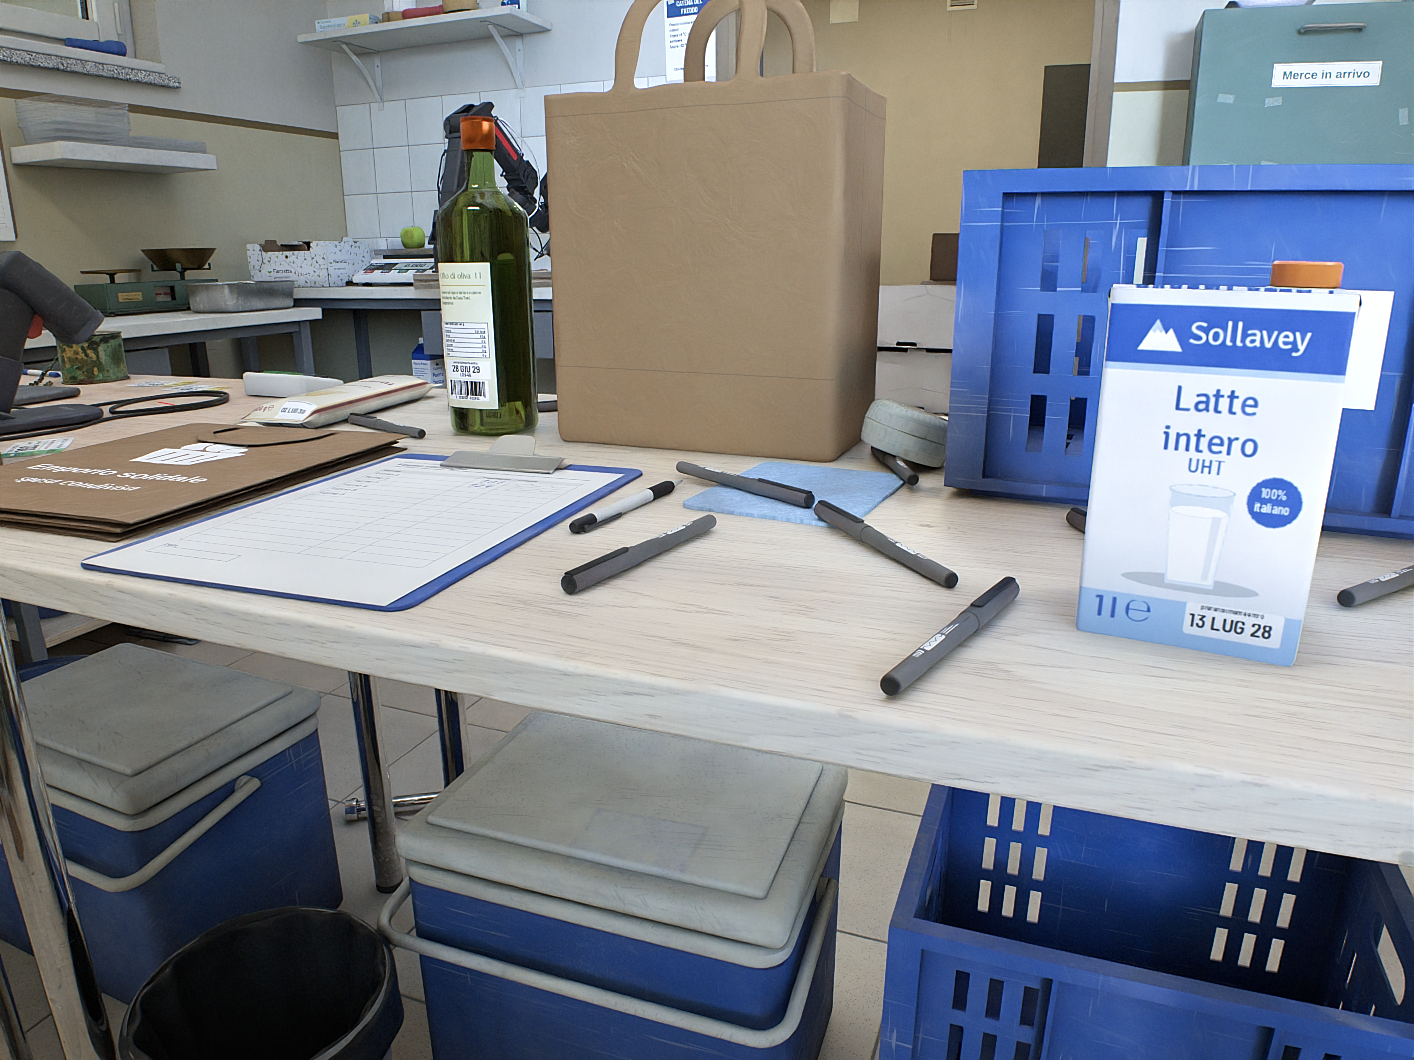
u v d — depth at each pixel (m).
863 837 1.543
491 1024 0.998
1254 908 1.349
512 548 0.549
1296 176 0.524
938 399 3.420
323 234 3.211
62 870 0.746
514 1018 0.983
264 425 0.937
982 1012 0.717
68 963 0.755
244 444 0.805
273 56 2.919
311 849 1.305
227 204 2.827
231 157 2.819
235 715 1.196
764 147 0.723
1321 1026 0.607
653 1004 0.866
